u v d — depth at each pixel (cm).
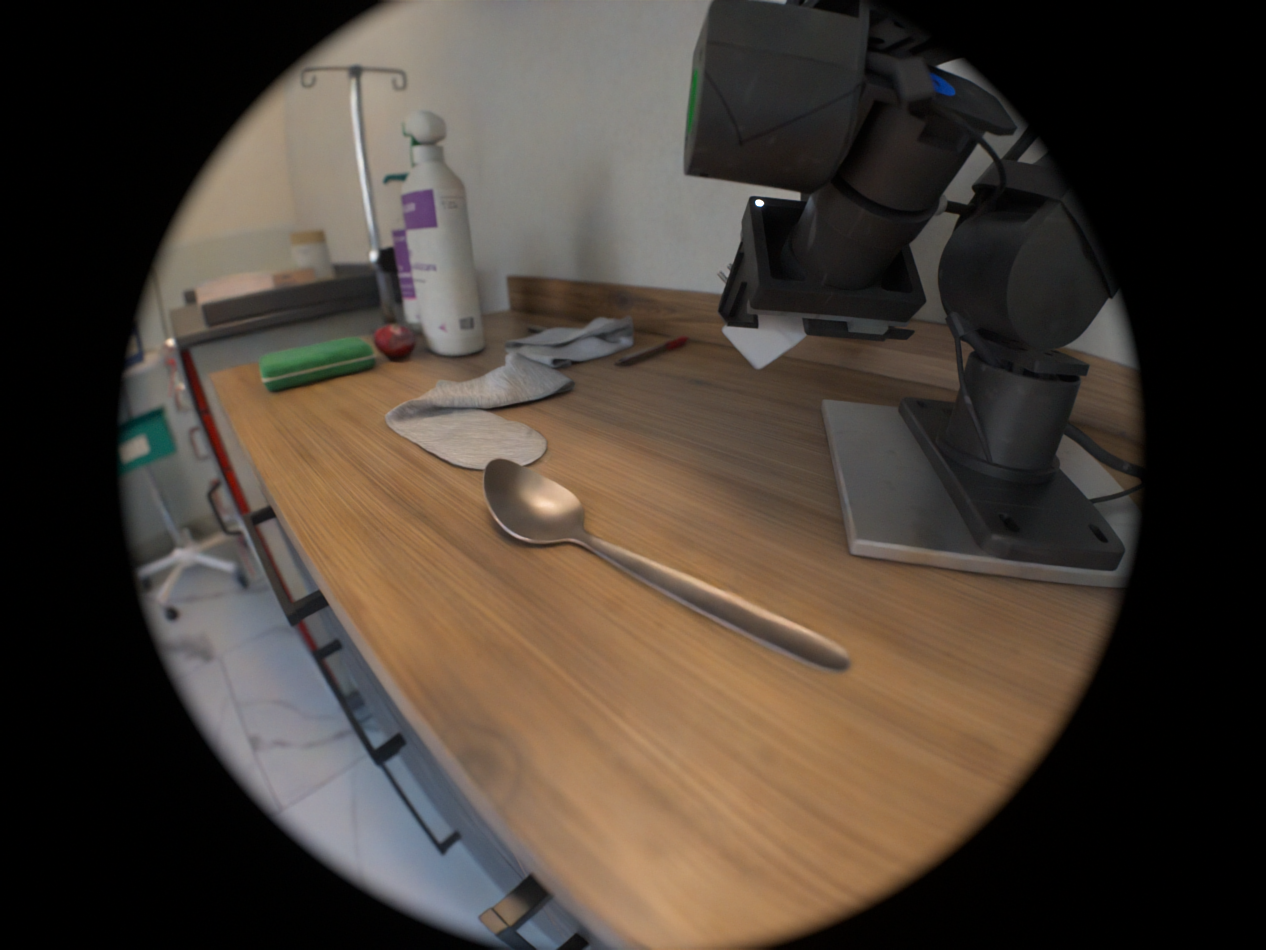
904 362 42.8
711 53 14.5
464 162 79.2
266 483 26.1
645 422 34.0
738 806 11.0
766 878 9.3
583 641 16.1
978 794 10.3
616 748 12.5
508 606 17.6
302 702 102.2
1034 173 17.5
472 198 81.3
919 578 18.5
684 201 54.1
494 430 31.6
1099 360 31.3
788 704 13.7
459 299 49.2
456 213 45.6
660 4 45.7
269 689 104.3
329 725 97.5
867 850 9.6
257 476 30.7
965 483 21.8
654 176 55.4
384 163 99.0
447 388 38.7
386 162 98.2
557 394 39.9
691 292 56.2
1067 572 17.1
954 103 14.6
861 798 10.9
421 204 44.4
